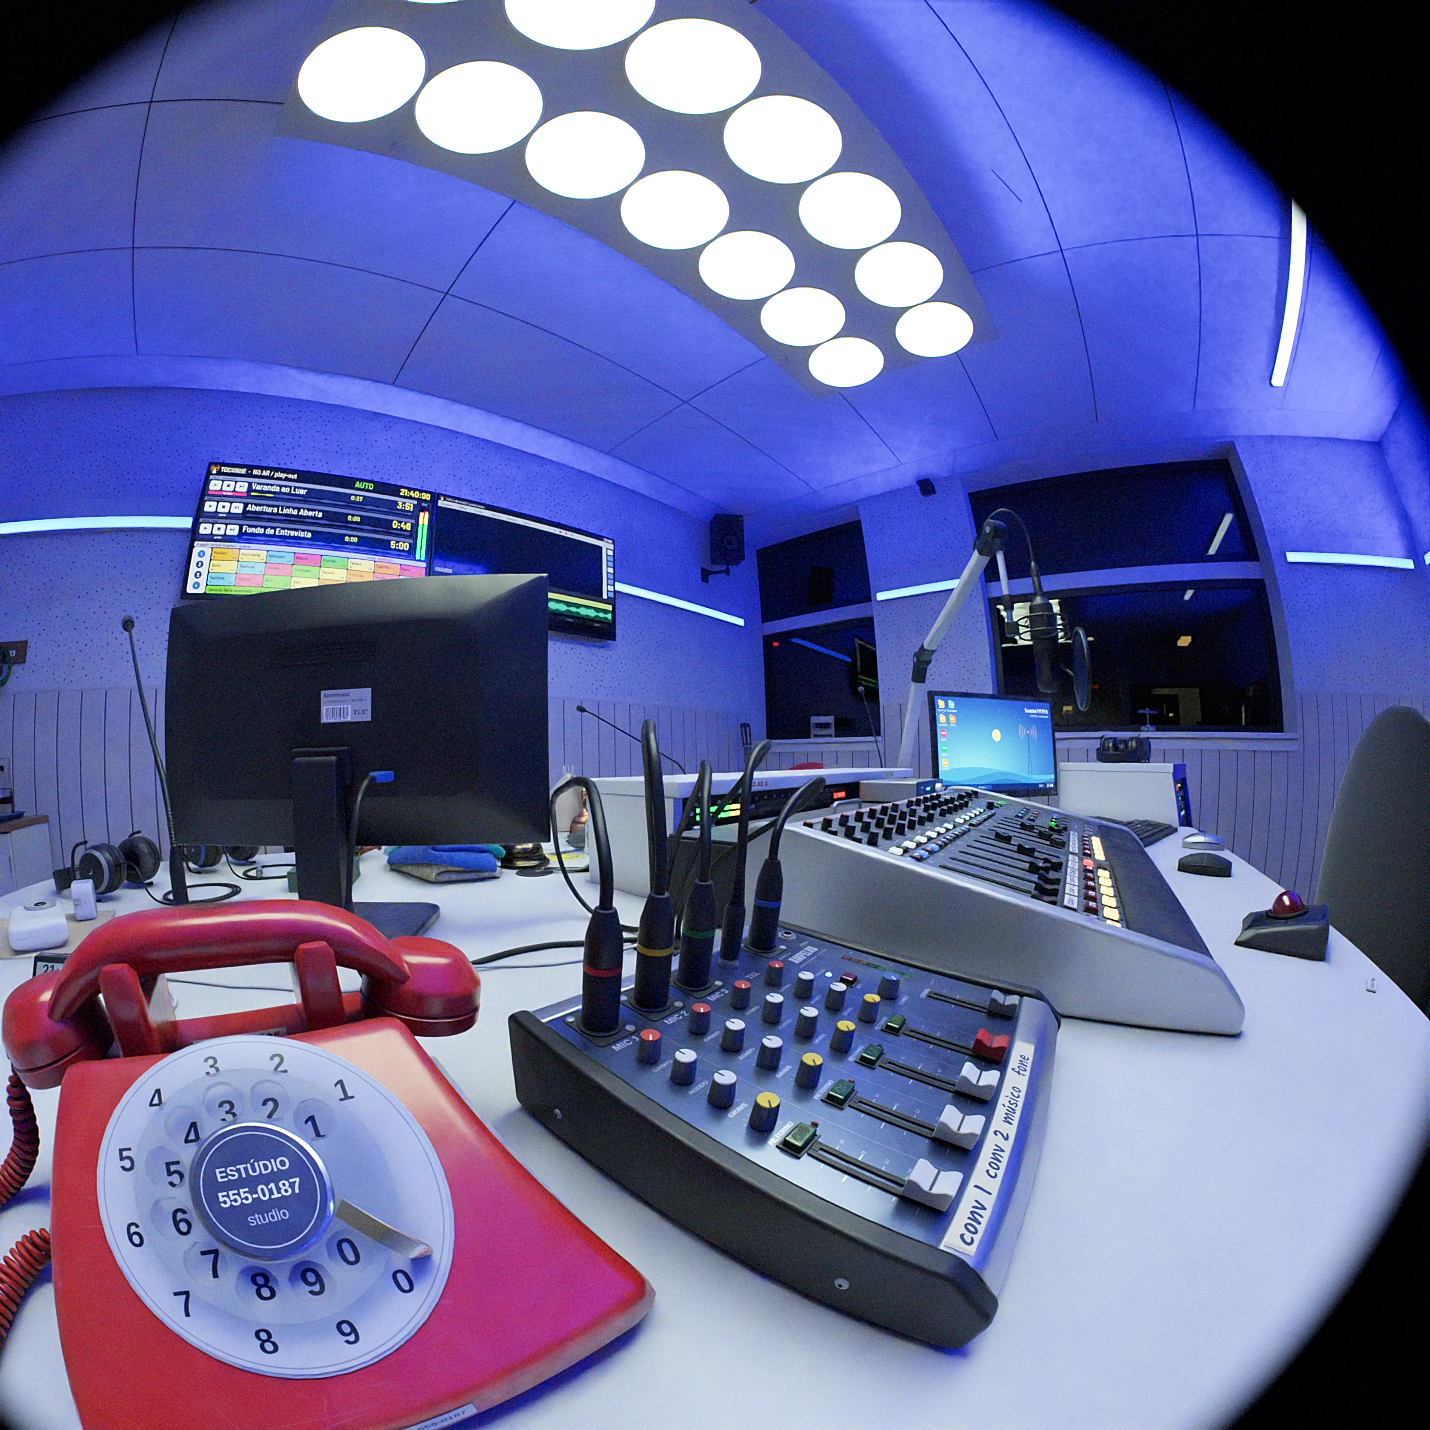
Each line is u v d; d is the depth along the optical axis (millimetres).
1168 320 534
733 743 3610
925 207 553
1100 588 1884
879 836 510
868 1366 72
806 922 435
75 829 1201
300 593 493
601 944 220
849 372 1361
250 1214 75
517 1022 232
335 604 493
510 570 2358
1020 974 282
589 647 2783
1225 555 1179
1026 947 280
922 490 2415
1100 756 1116
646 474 2736
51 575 1041
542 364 1719
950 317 942
